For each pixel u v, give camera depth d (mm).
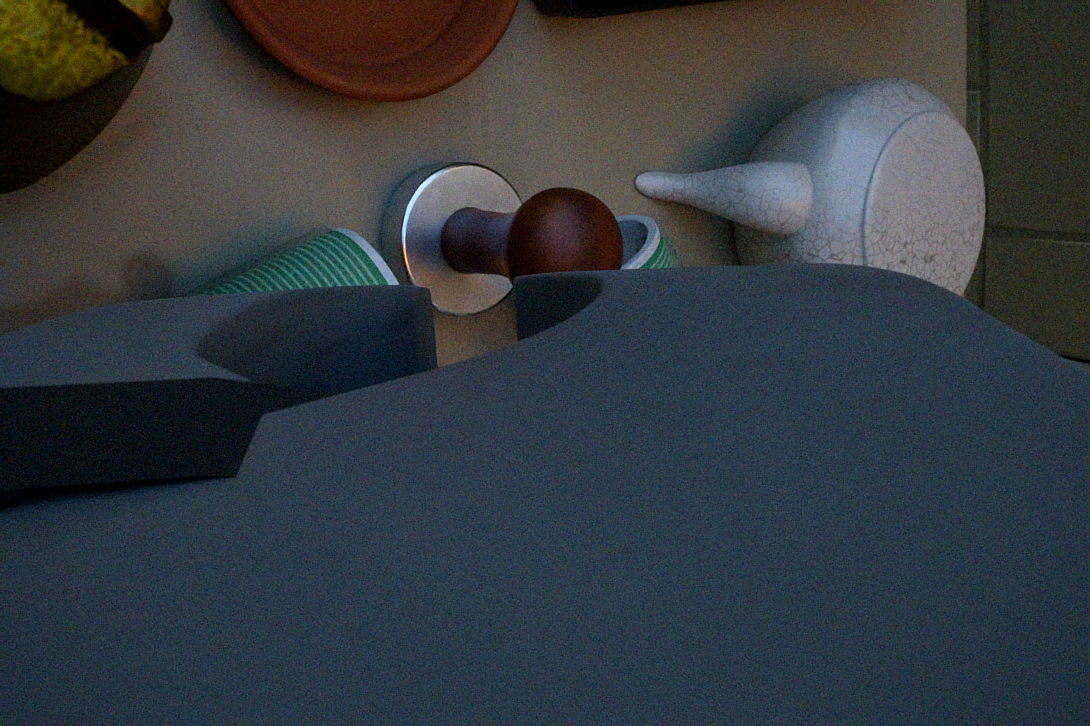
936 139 424
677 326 56
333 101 341
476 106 376
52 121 221
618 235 313
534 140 395
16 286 291
